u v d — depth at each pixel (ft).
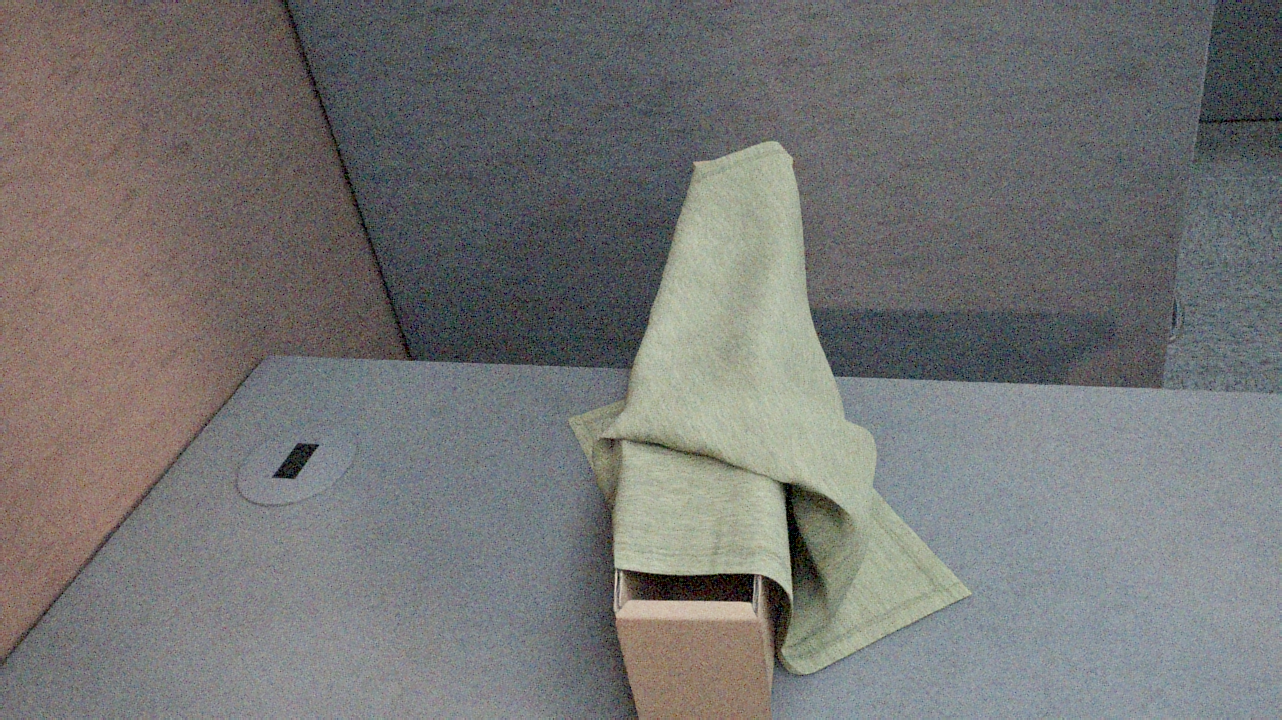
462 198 2.923
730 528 1.553
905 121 2.474
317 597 1.992
